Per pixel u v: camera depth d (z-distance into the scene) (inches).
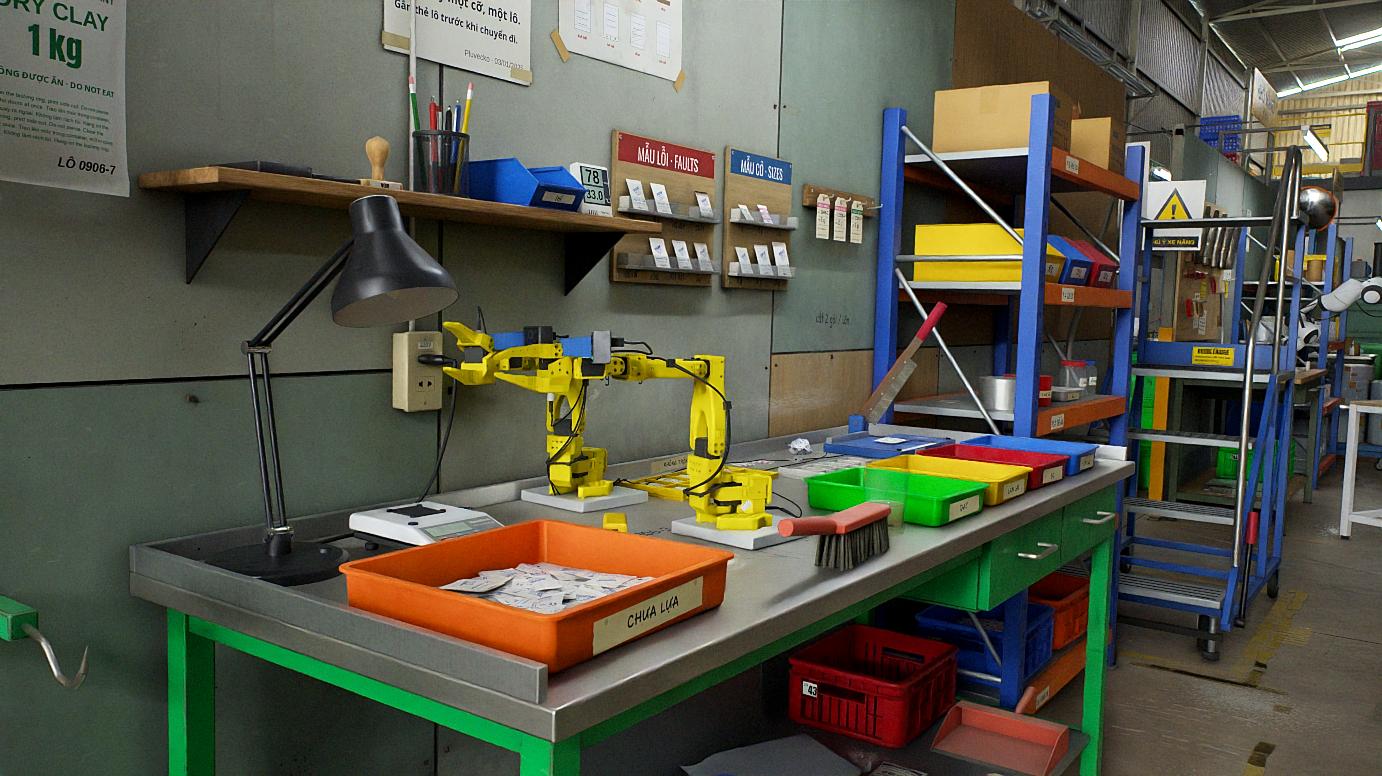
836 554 55.00
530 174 62.51
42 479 47.83
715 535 60.12
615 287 79.24
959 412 111.94
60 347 48.05
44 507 47.99
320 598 42.85
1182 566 168.71
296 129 56.85
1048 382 117.78
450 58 64.84
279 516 52.12
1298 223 171.21
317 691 60.42
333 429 60.03
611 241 71.98
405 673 39.41
